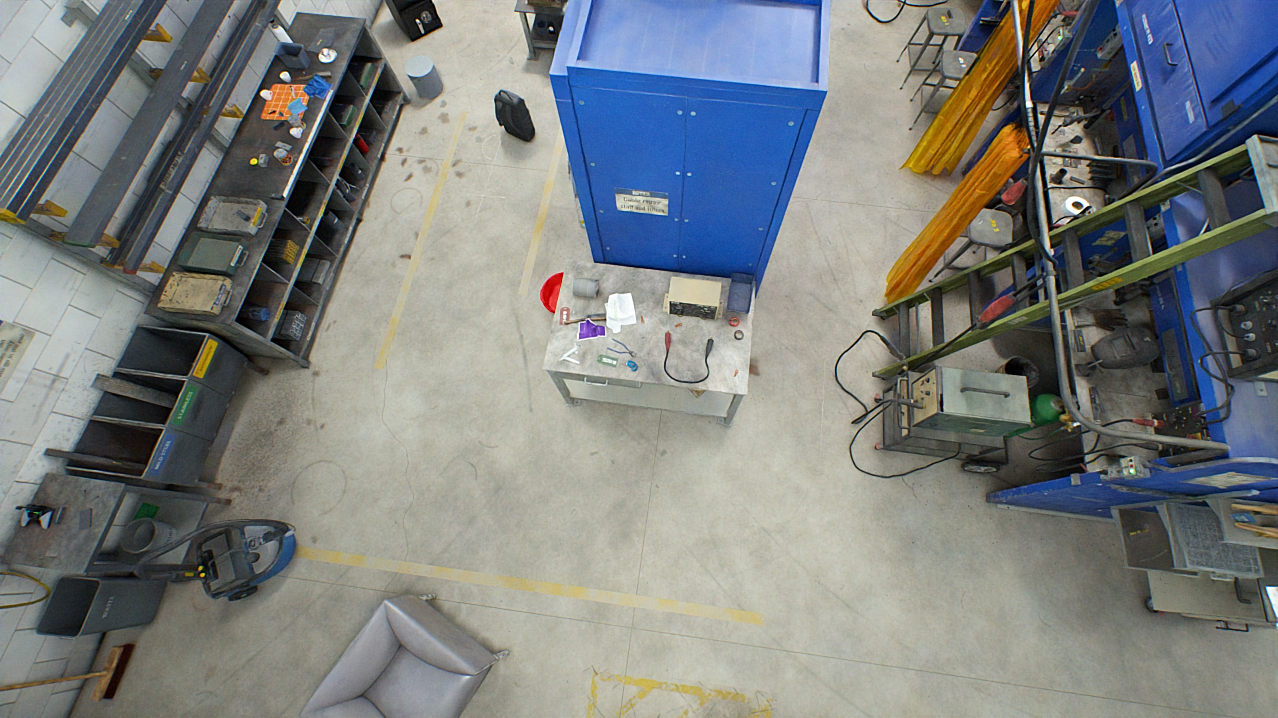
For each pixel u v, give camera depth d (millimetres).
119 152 3237
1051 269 2549
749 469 4154
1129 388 3422
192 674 3690
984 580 3875
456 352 4498
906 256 4796
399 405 4342
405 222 4940
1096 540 3966
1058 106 4216
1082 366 3422
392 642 3216
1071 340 3536
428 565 3925
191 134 3924
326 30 4557
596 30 2474
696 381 3467
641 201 3156
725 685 3655
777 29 2472
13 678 3260
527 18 5830
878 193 5029
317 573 3909
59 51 3112
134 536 3677
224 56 3908
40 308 3170
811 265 4768
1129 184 3778
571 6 2523
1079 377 3448
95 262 3345
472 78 5538
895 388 4026
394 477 4144
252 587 3779
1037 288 2677
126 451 3747
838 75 5531
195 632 3780
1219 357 2469
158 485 4028
